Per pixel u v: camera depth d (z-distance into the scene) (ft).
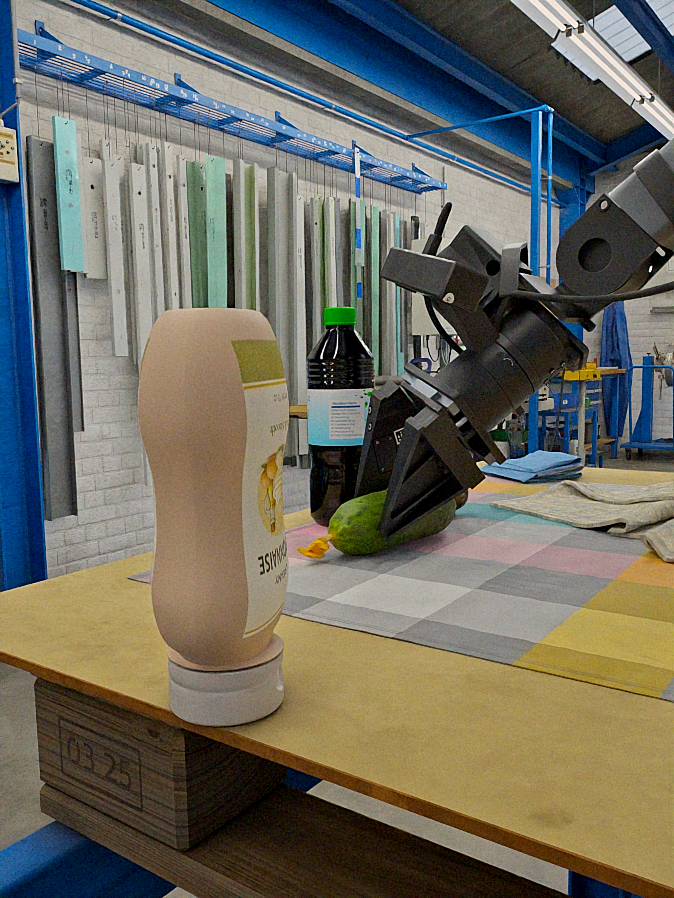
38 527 10.282
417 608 1.597
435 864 1.442
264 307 14.563
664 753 1.005
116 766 1.561
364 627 1.487
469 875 1.409
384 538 1.995
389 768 0.981
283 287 14.171
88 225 11.156
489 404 1.937
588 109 22.555
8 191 9.906
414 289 1.849
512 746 1.030
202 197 12.639
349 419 2.298
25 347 10.038
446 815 0.892
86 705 1.599
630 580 1.767
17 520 10.297
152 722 1.493
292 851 1.488
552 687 1.211
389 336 17.291
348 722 1.107
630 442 24.944
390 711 1.139
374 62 15.833
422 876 1.409
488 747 1.029
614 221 1.788
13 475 10.217
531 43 18.105
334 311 2.319
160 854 1.506
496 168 22.226
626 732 1.062
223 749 1.544
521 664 1.297
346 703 1.169
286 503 15.384
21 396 10.201
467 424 1.916
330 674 1.278
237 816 1.607
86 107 11.244
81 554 11.575
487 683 1.231
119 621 1.562
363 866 1.440
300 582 1.802
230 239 13.635
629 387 24.529
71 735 1.642
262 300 14.511
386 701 1.173
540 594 1.676
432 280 1.756
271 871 1.431
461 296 1.714
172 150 12.578
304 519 2.530
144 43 12.018
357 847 1.497
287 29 13.634
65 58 10.178
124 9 11.683
